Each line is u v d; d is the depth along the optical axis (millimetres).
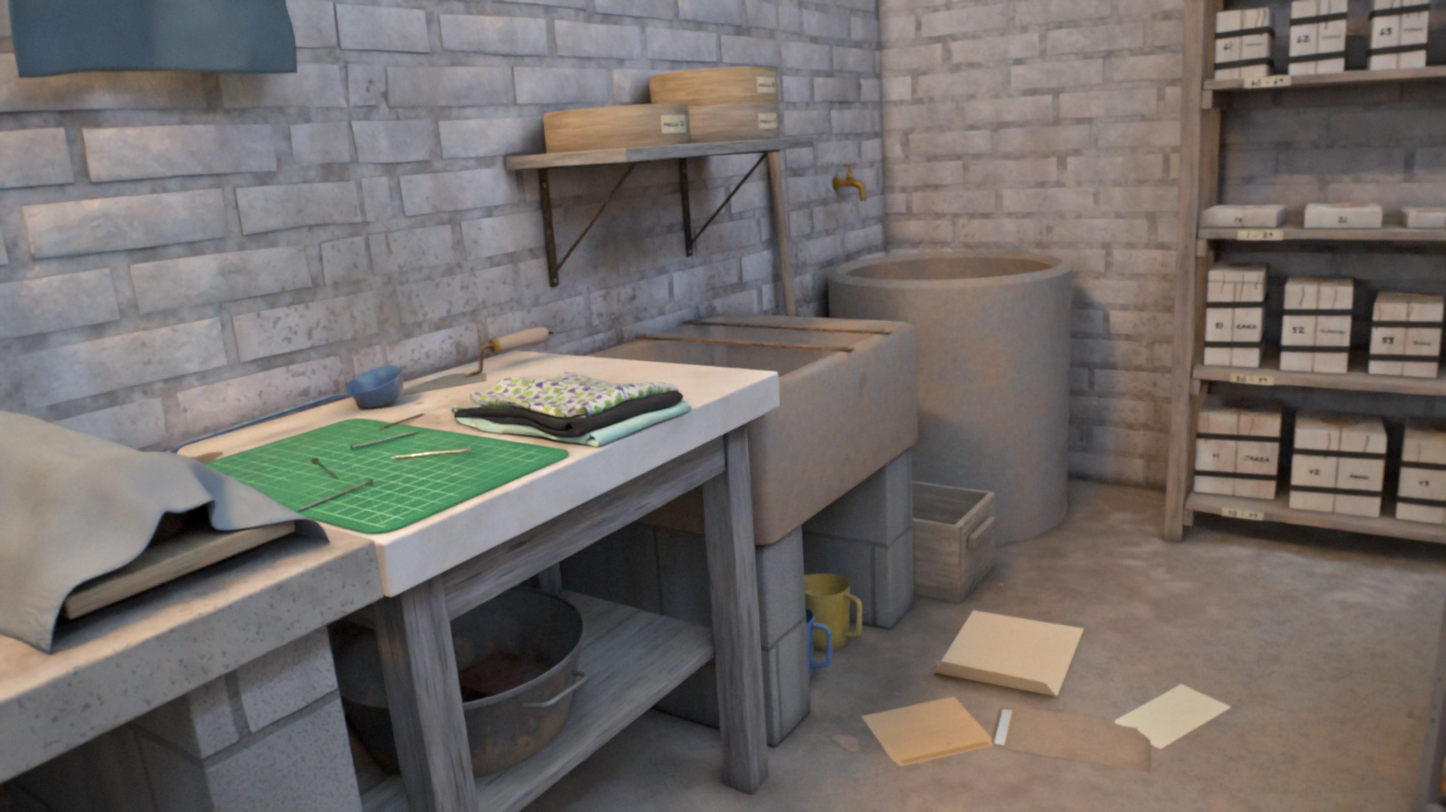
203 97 1380
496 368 1772
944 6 3029
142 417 1348
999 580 2483
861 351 1985
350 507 1080
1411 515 2350
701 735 1914
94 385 1290
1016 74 2958
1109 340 2997
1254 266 2505
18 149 1189
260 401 1494
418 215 1719
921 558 2402
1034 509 2714
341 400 1608
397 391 1539
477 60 1798
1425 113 2412
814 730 1905
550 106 1963
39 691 675
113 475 798
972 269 3113
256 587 817
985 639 2192
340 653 1476
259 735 867
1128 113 2809
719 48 2433
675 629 1757
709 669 1900
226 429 1346
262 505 879
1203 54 2327
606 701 1538
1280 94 2586
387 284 1676
